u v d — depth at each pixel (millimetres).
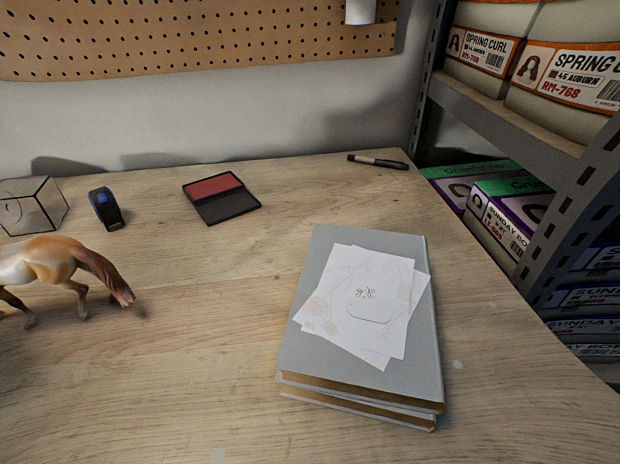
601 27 391
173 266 520
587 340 623
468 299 443
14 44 603
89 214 643
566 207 390
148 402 357
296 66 683
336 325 353
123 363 395
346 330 349
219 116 731
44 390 374
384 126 783
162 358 398
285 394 356
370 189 663
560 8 428
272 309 446
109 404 357
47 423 347
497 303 435
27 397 370
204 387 368
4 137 717
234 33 616
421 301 378
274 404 350
